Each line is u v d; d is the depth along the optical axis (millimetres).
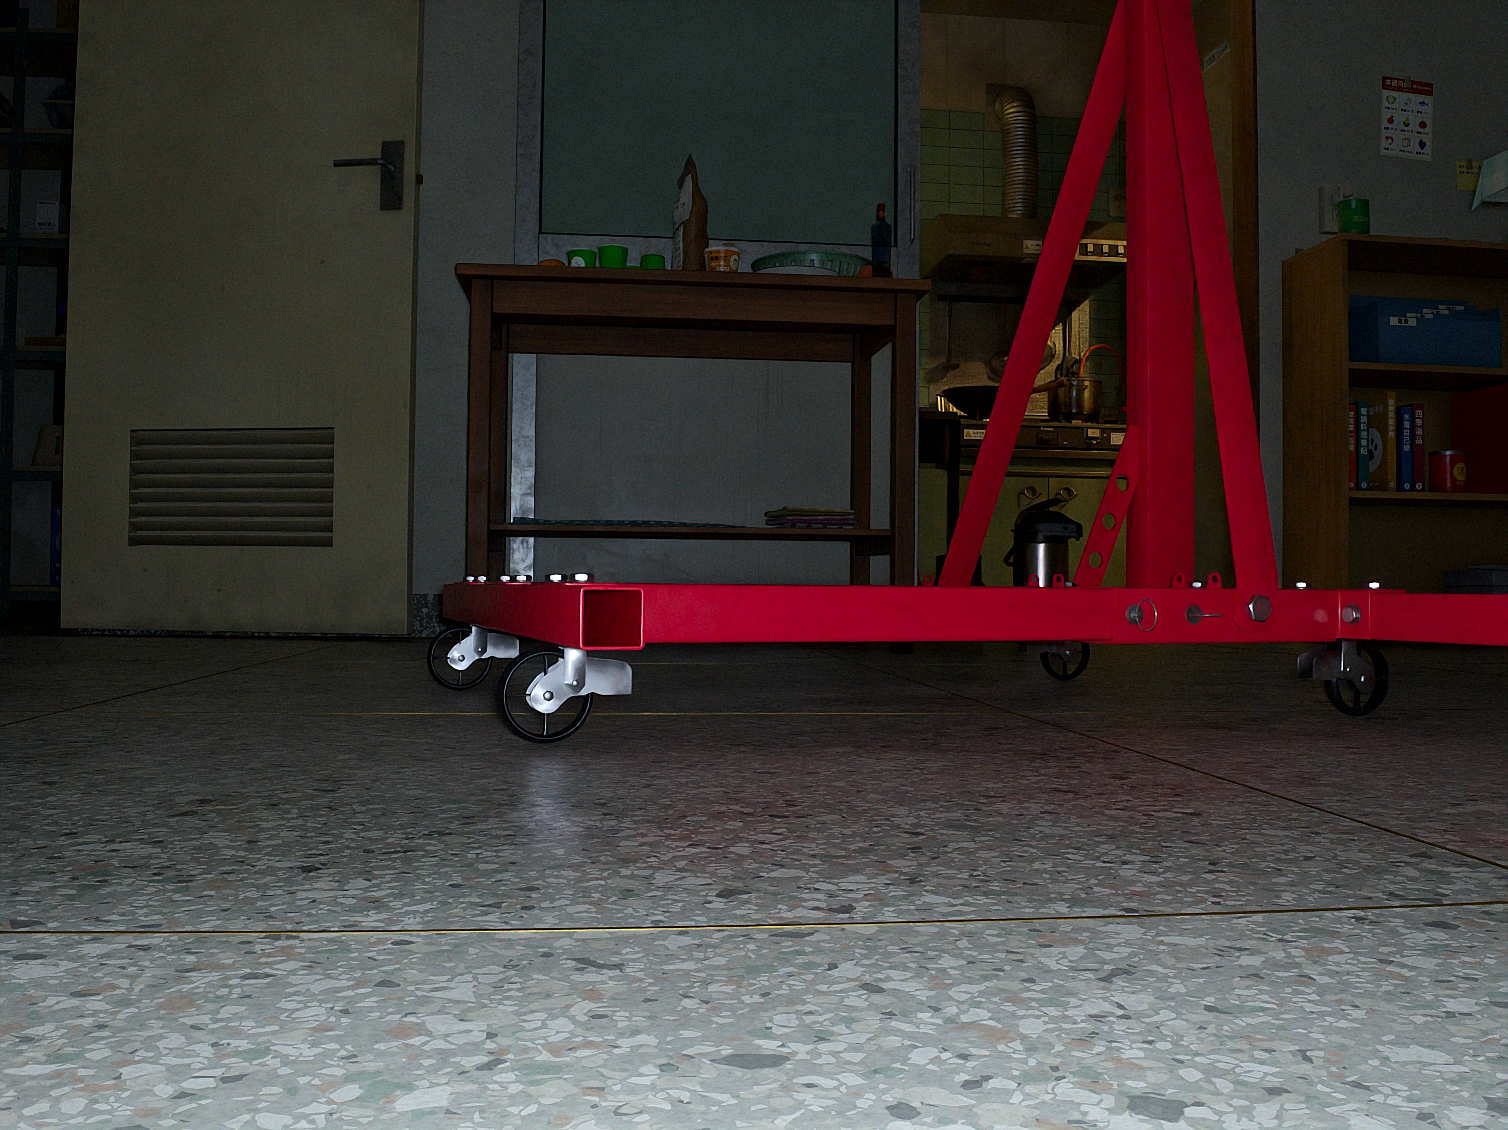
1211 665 2255
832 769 953
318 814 744
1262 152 3351
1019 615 1203
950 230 5186
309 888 565
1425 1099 336
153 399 2918
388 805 778
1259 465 1341
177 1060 358
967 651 2673
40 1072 345
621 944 485
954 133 5693
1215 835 706
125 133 2938
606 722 1257
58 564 4190
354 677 1791
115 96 2942
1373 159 3387
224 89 2908
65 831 678
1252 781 904
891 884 588
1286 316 3305
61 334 4090
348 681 1719
